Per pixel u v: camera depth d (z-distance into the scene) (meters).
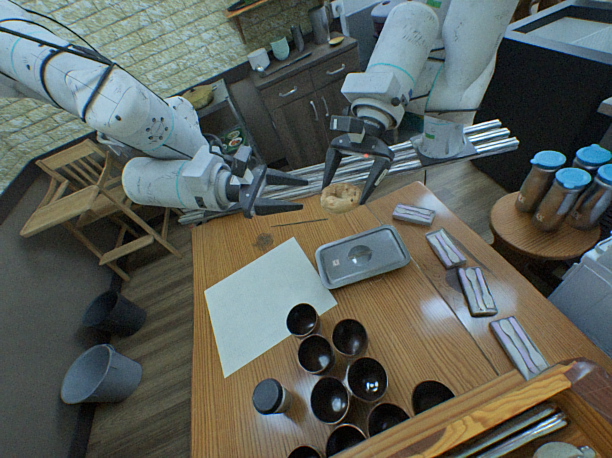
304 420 0.584
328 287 0.747
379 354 0.624
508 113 1.411
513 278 0.938
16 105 1.635
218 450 0.594
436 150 0.918
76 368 1.451
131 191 0.509
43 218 1.546
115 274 2.104
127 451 1.331
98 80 0.386
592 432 0.296
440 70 0.512
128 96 0.382
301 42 1.782
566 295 0.904
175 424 1.347
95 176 2.057
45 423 1.286
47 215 1.556
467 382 0.546
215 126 2.097
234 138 1.987
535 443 0.319
